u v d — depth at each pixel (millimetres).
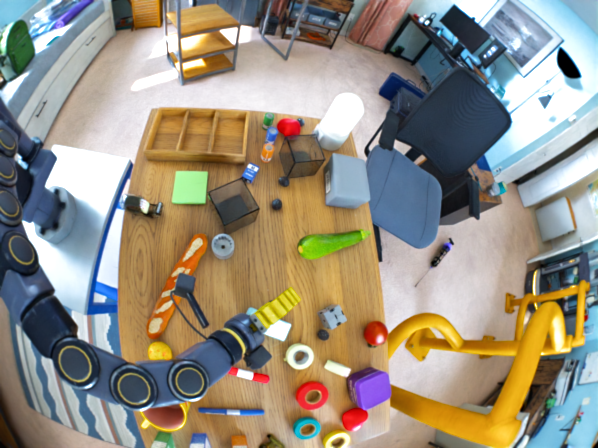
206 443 274
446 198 1351
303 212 552
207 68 1520
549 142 1295
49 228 359
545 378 869
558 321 374
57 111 1021
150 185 464
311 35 2143
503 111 686
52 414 382
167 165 492
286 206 544
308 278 500
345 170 545
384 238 1500
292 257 506
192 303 244
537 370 1060
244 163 552
